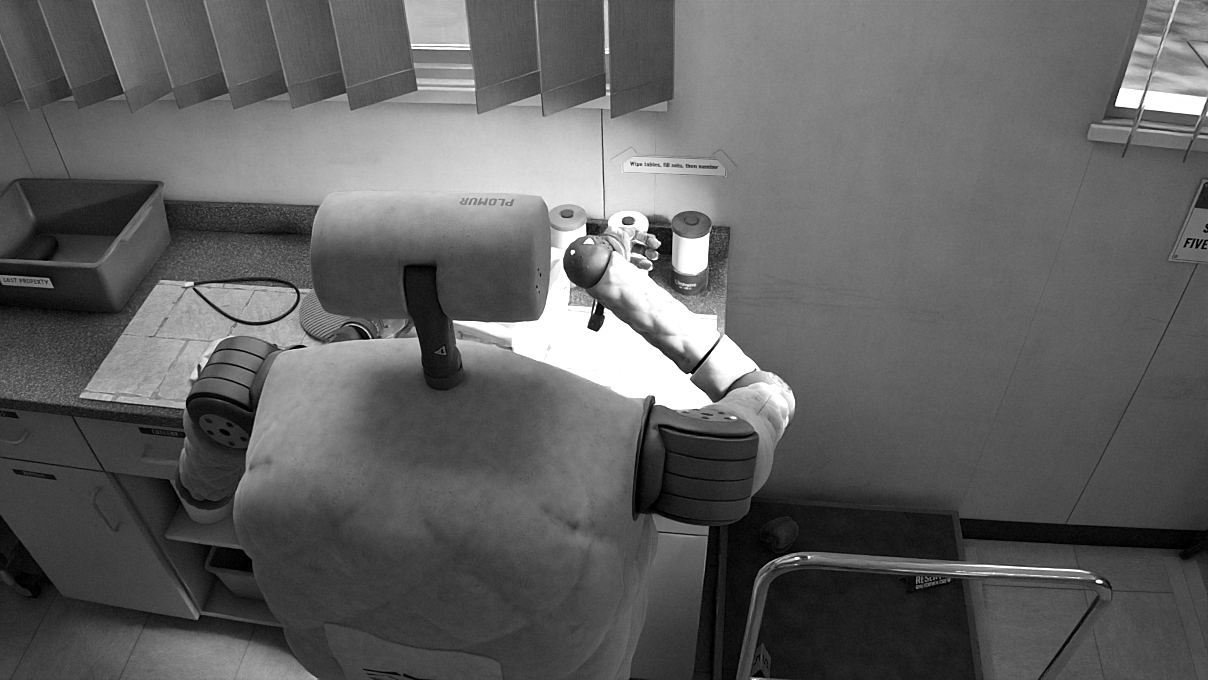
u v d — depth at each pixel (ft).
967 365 6.514
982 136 5.289
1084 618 4.396
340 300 2.652
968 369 6.539
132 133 6.049
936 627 6.643
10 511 6.364
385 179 6.067
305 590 2.815
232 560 7.155
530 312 2.641
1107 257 5.726
